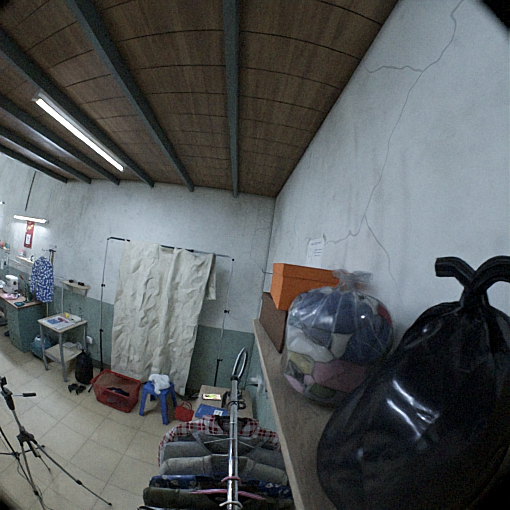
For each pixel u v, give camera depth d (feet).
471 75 0.364
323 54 1.761
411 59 0.837
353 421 0.381
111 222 8.059
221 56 2.075
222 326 7.274
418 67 0.799
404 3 0.501
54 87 2.046
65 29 0.948
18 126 2.865
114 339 7.010
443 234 0.851
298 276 1.600
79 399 5.163
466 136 0.589
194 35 1.685
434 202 0.929
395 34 0.878
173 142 4.770
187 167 6.367
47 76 1.721
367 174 1.786
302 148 4.303
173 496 0.932
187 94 2.953
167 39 1.713
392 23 0.832
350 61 1.731
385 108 1.382
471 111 0.490
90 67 1.930
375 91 1.498
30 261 7.488
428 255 0.966
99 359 7.780
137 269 7.225
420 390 0.268
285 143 4.244
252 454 1.698
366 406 0.382
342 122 2.389
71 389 5.460
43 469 1.435
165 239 8.098
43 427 2.899
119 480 2.591
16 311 5.730
